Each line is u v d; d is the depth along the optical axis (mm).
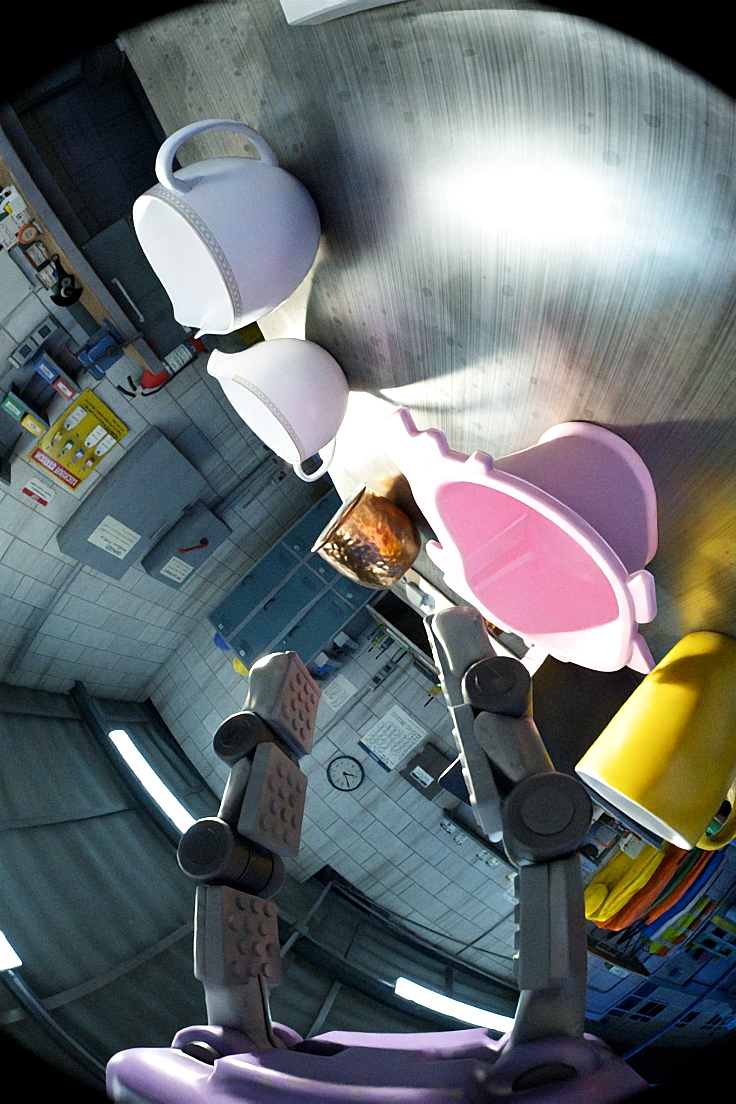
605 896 1390
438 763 2283
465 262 101
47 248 529
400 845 2154
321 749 2540
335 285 158
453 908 1861
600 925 1297
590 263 69
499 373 140
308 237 108
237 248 91
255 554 3185
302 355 197
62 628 1910
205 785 2676
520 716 56
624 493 110
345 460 385
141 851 1433
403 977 1396
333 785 2380
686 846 93
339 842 2229
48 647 1869
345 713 2589
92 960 519
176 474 1864
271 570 2676
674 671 138
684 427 88
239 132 52
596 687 241
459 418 189
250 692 79
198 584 2830
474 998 1270
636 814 145
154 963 732
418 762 2310
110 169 528
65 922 612
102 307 688
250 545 3053
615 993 994
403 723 2511
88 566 1867
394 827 2219
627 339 82
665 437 98
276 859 53
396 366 189
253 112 60
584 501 103
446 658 69
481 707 56
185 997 613
